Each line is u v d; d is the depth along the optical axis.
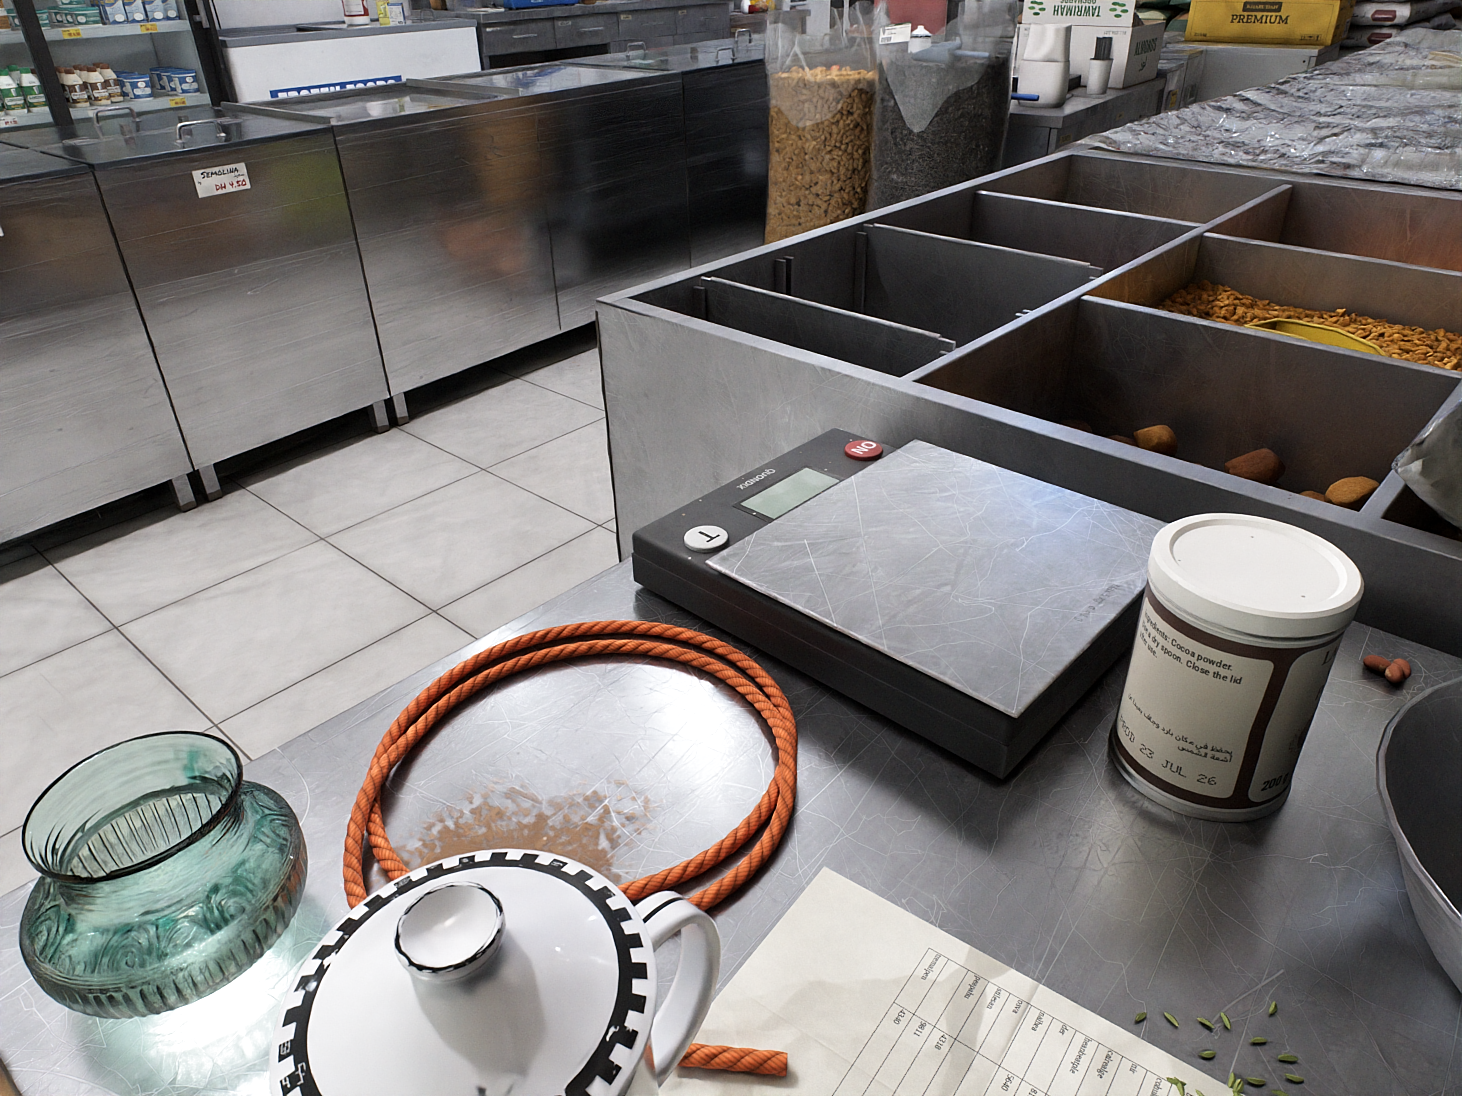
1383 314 0.988
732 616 0.517
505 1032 0.198
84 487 2.210
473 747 0.459
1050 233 1.226
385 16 4.645
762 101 3.581
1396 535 0.524
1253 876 0.387
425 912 0.210
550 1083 0.197
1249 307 1.051
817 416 0.771
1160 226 1.133
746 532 0.547
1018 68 3.113
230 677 1.866
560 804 0.427
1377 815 0.412
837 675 0.477
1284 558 0.392
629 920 0.231
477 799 0.431
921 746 0.453
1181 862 0.394
